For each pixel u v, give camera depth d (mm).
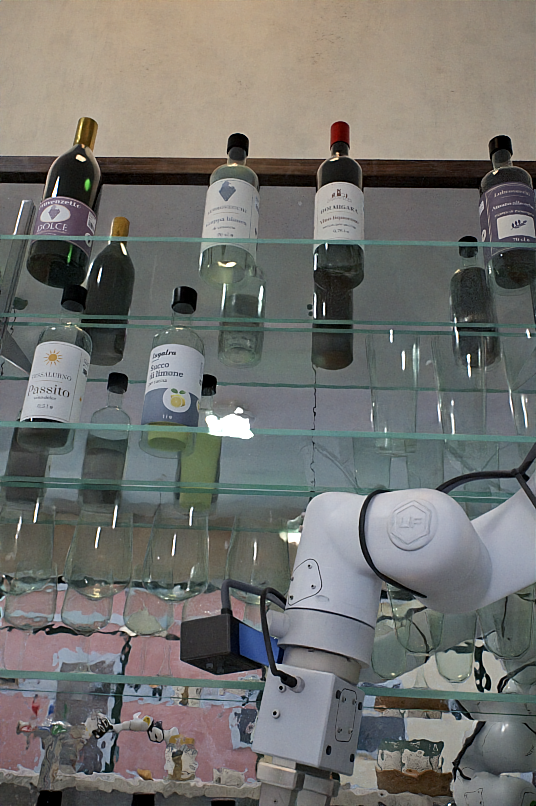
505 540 617
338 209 1055
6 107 1411
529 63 1411
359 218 1063
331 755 519
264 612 533
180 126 1371
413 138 1337
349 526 574
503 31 1454
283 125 1363
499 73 1402
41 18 1522
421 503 542
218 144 1348
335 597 558
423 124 1351
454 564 531
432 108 1368
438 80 1400
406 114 1364
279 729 521
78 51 1473
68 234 1053
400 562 537
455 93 1383
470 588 574
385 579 555
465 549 534
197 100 1400
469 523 548
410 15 1485
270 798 498
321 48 1451
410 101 1378
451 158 1312
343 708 540
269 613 570
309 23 1485
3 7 1542
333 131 1159
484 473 629
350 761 552
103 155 1346
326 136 1347
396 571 542
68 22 1514
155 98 1407
